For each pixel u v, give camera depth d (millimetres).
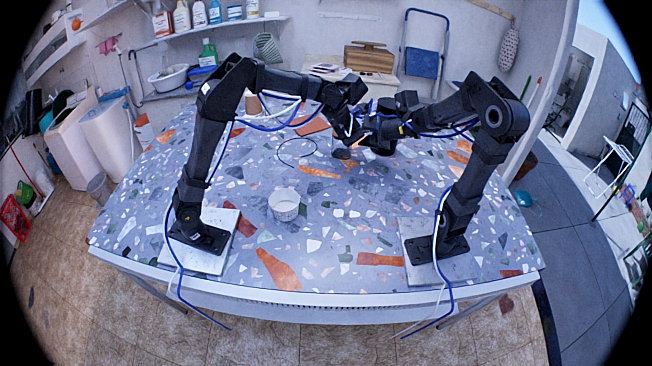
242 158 811
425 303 477
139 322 964
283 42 1506
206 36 1410
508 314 1083
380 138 642
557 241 1466
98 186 1590
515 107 269
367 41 1497
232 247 554
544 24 881
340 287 495
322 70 1364
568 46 789
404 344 1046
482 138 341
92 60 1274
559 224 1615
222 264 502
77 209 1507
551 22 799
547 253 1389
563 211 1747
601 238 1385
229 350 979
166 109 1344
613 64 1261
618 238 1307
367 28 1423
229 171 759
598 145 2623
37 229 1150
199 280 480
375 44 1351
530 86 1257
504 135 293
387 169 794
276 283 495
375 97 1436
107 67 1383
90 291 984
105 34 1136
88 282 1028
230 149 850
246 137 910
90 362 588
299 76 449
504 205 685
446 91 1739
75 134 1314
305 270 523
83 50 1148
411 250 540
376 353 1017
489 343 966
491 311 1125
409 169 800
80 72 1304
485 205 684
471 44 1405
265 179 737
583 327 768
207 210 617
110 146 1465
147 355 824
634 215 1521
